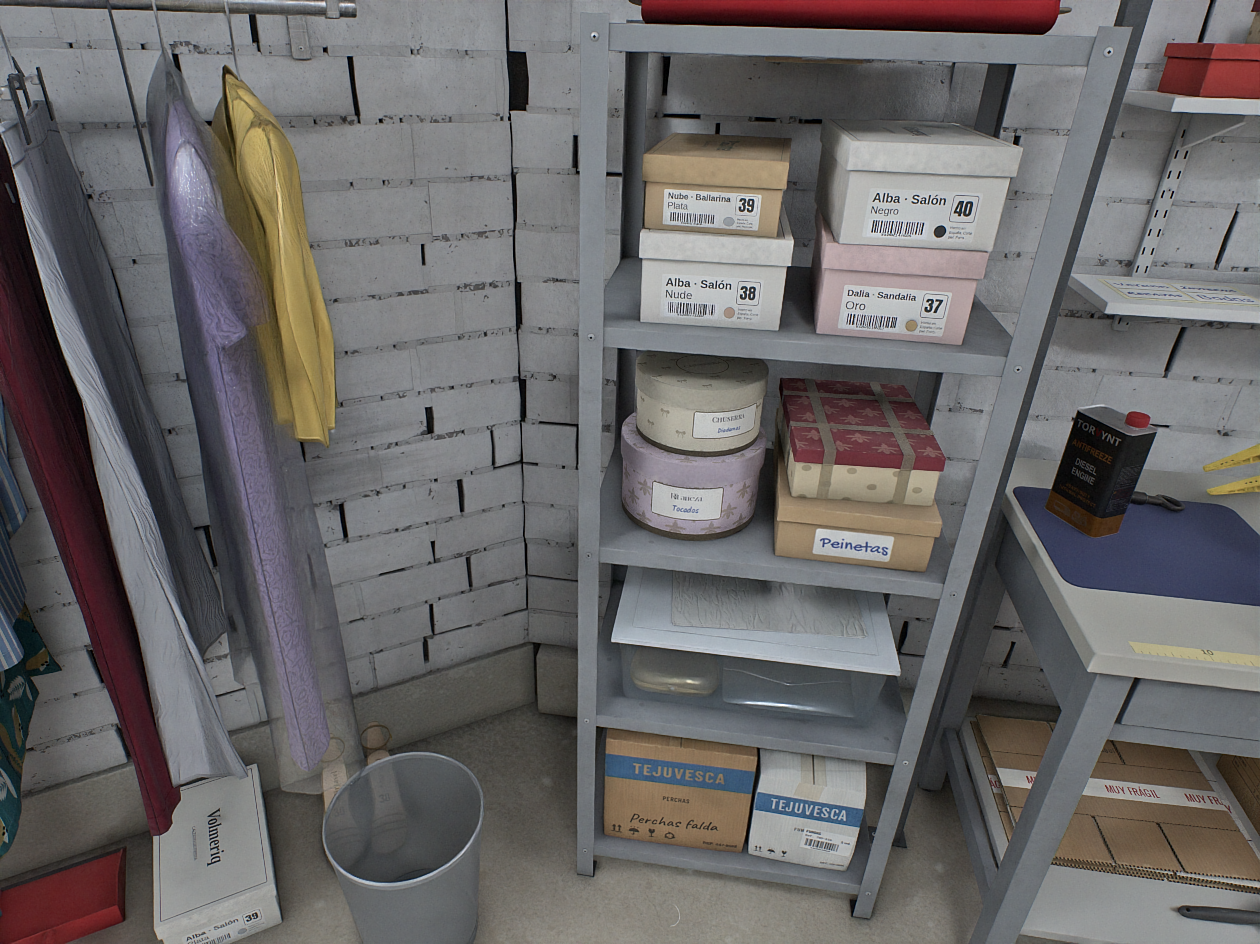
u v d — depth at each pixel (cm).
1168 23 127.4
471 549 188.2
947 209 103.8
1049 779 126.6
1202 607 118.5
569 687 208.7
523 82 147.7
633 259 149.2
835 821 158.6
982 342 112.8
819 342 110.9
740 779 157.6
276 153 86.4
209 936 155.8
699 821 165.0
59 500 96.1
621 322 116.4
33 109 99.1
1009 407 110.8
